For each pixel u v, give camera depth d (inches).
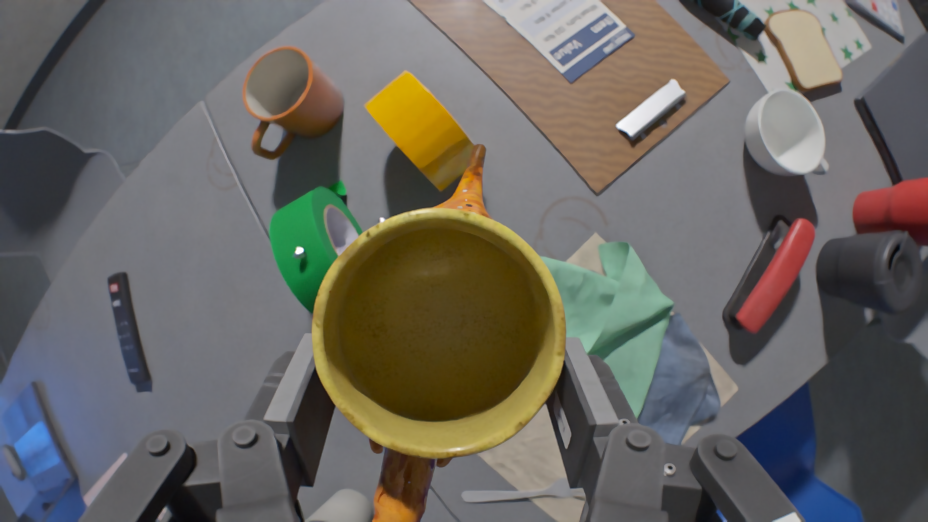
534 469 18.52
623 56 16.78
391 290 6.16
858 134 15.85
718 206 17.02
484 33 17.23
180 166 19.07
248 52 47.51
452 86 17.66
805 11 15.08
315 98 15.19
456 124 13.69
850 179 16.13
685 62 16.53
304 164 18.45
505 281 6.11
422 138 13.65
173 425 20.27
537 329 5.64
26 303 55.39
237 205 18.89
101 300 20.25
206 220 19.11
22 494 24.26
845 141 16.00
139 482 2.19
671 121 16.83
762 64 16.19
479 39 17.27
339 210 16.61
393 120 13.52
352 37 17.85
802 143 15.16
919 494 42.64
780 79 16.15
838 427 44.13
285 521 2.03
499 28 17.16
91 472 21.76
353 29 17.82
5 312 56.84
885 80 14.36
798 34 15.30
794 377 17.16
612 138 17.13
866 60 15.32
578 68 16.95
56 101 51.63
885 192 13.75
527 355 5.77
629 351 16.88
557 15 16.81
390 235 3.87
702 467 2.77
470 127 17.73
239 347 19.40
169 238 19.40
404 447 3.58
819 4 15.35
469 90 17.61
